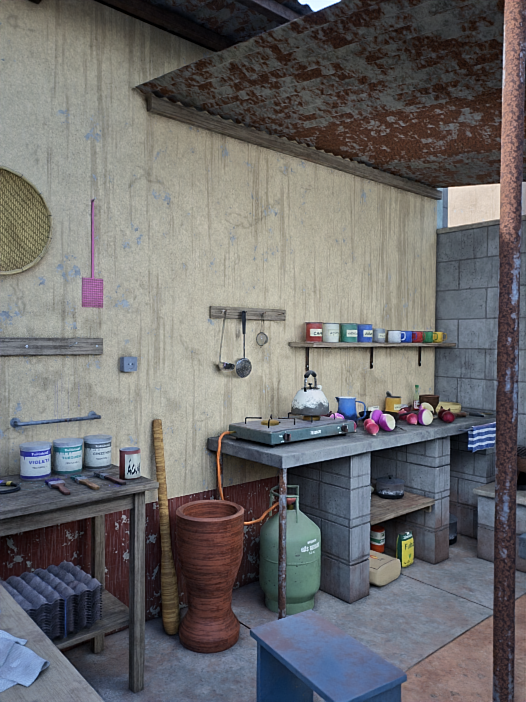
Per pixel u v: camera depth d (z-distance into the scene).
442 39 1.719
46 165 2.250
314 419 2.867
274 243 3.062
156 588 2.626
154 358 2.590
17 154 2.177
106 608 2.177
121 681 2.142
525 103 2.202
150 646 2.383
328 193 3.336
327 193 3.330
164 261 2.613
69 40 2.301
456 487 3.806
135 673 2.068
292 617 1.714
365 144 3.064
